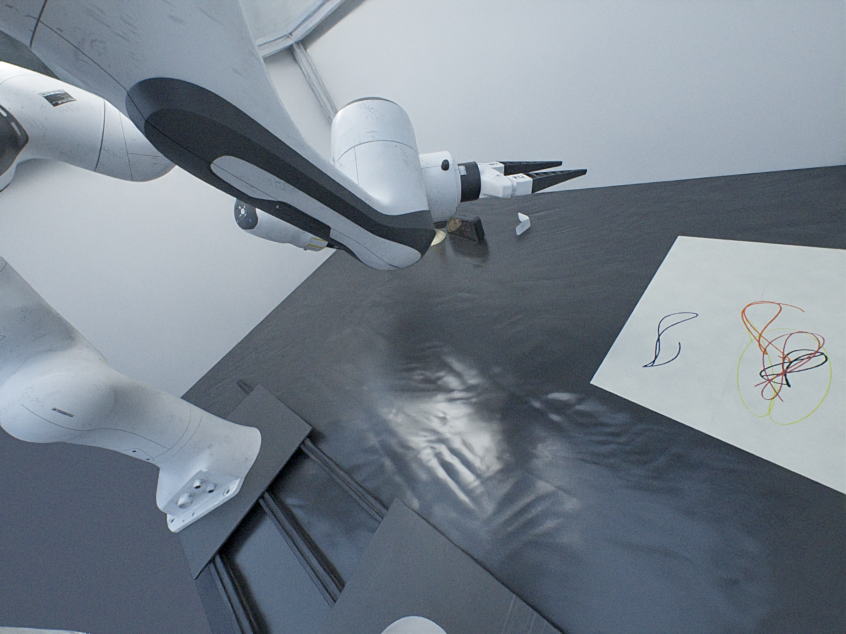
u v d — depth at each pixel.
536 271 0.728
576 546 0.365
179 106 0.138
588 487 0.400
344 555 0.460
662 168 0.755
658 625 0.301
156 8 0.121
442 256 0.945
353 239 0.265
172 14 0.125
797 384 0.388
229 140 0.155
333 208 0.220
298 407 0.728
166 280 0.903
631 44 0.626
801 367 0.398
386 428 0.588
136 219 0.831
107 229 0.792
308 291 1.152
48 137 0.389
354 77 1.036
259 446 0.650
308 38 1.021
